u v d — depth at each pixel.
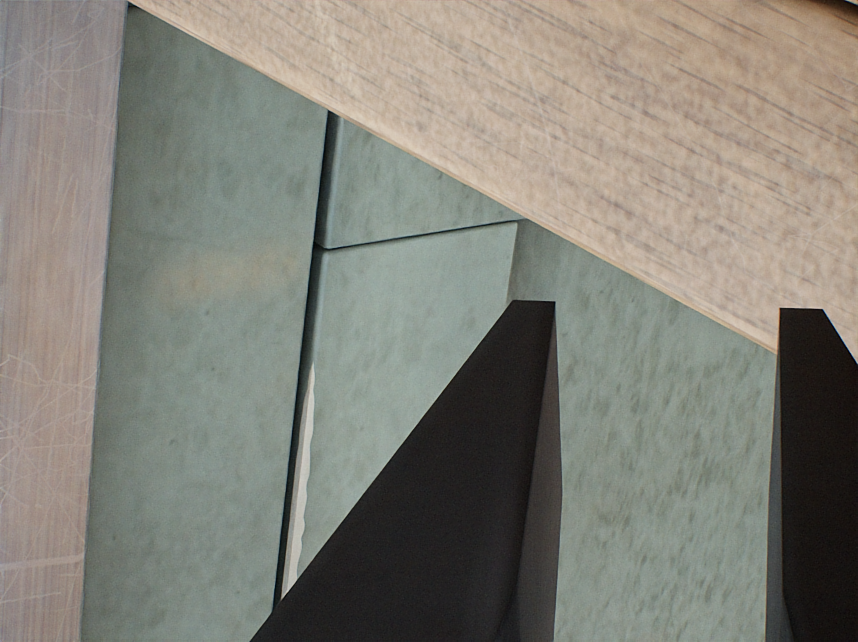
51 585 0.495
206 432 0.546
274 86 0.519
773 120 0.264
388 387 0.578
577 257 0.615
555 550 0.083
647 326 0.644
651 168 0.281
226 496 0.558
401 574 0.067
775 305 0.268
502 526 0.069
